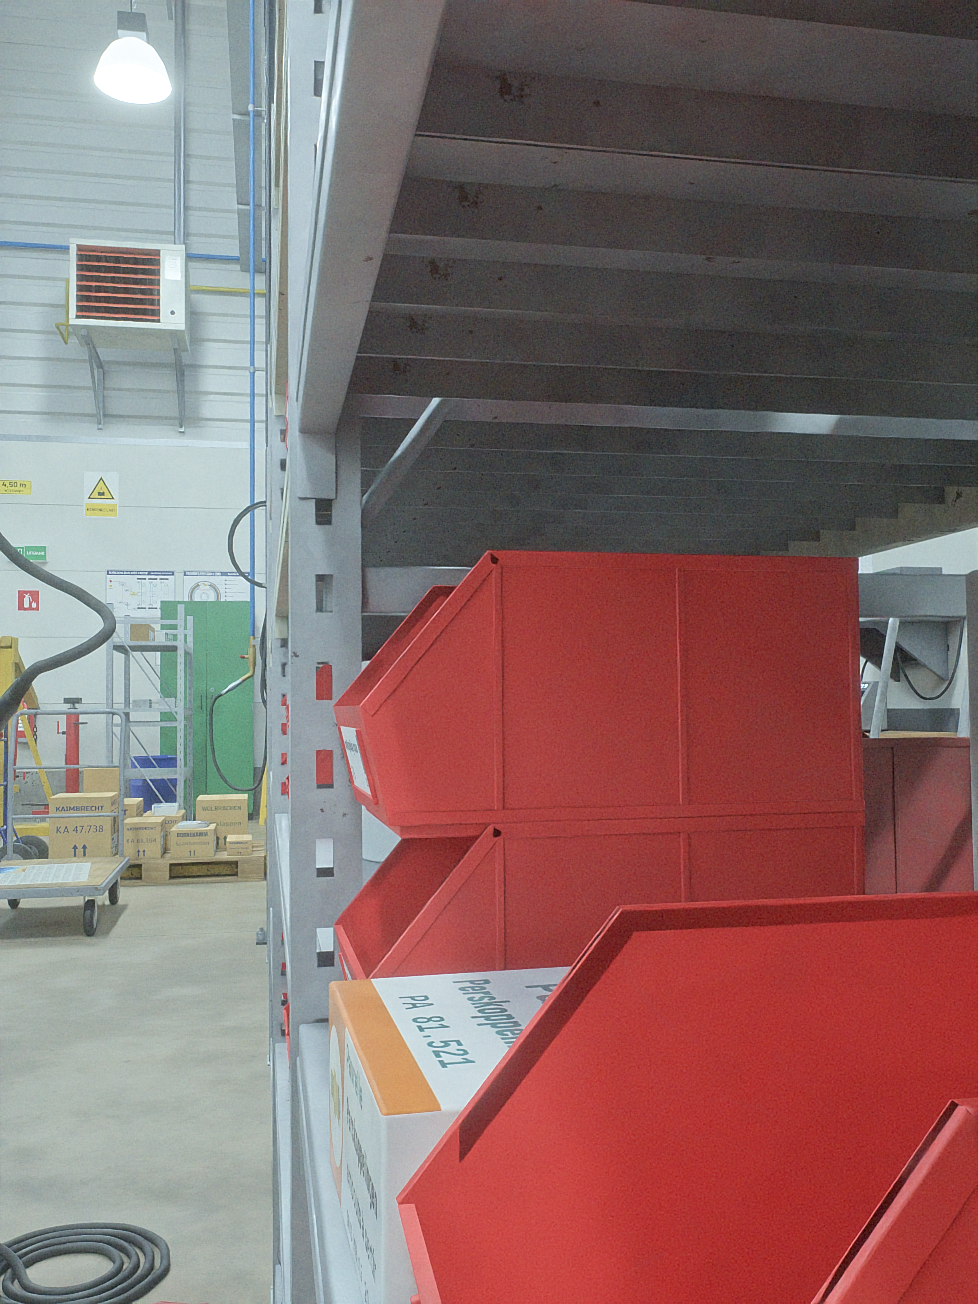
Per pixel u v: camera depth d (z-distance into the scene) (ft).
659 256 1.703
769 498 3.318
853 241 1.555
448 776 1.624
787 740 1.735
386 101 0.973
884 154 1.282
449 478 3.141
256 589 35.037
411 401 2.347
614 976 0.933
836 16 1.002
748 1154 0.947
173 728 32.929
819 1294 0.462
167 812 22.629
